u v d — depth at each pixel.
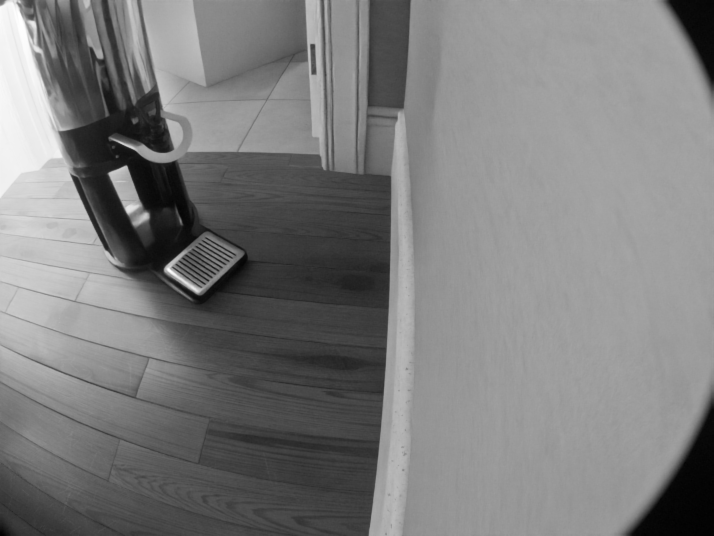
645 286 0.063
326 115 0.877
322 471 0.497
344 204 0.895
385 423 0.485
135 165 0.847
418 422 0.337
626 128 0.071
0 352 0.616
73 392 0.574
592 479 0.065
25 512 0.384
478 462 0.156
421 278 0.443
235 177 0.986
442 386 0.267
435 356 0.310
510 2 0.145
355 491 0.472
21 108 0.967
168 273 0.735
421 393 0.348
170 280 0.736
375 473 0.490
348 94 0.822
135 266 0.765
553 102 0.115
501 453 0.132
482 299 0.200
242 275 0.761
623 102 0.070
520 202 0.153
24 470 0.444
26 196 1.015
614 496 0.052
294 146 1.076
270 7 1.408
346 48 0.742
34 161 1.095
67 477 0.456
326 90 0.831
